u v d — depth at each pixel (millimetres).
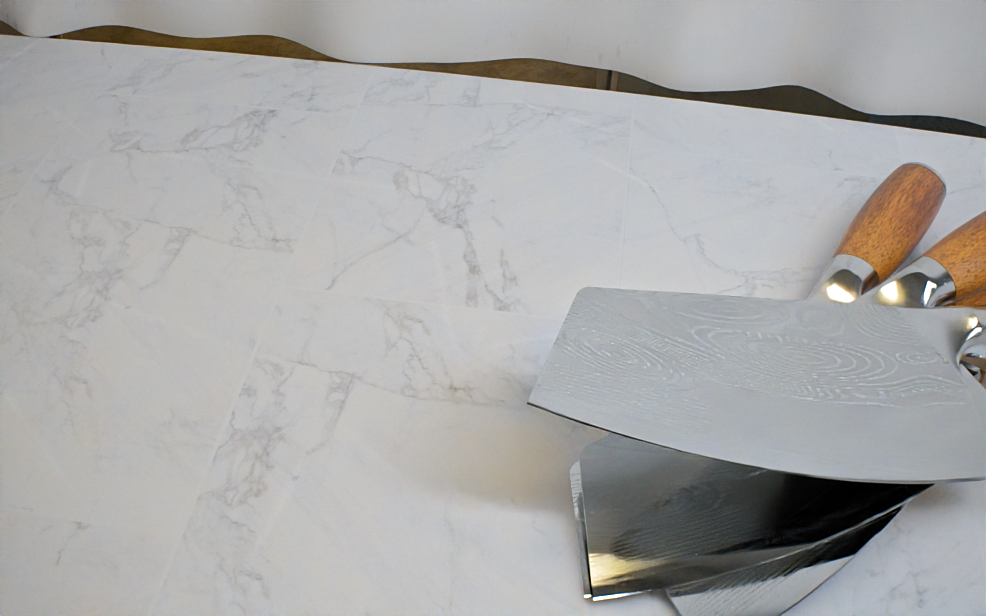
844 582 482
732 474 502
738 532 486
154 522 489
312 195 662
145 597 461
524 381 562
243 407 540
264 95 738
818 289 591
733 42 748
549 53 783
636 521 487
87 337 569
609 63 778
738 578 473
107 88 738
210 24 785
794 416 485
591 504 491
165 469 510
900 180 640
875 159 719
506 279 616
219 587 467
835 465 475
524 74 2548
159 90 738
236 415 536
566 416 454
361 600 466
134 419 531
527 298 606
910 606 474
